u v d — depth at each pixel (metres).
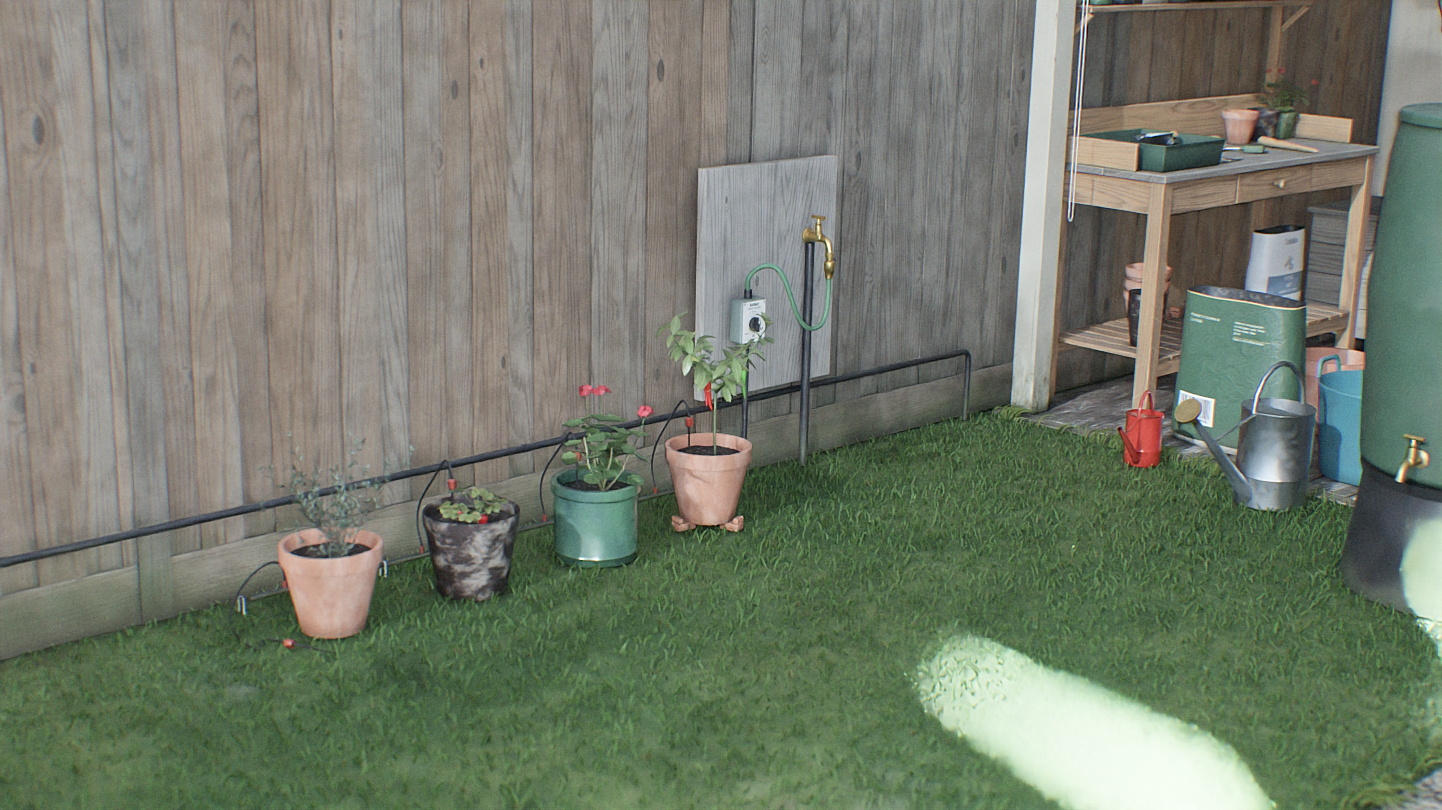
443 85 4.695
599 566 4.813
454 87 4.719
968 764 3.766
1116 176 6.182
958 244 6.218
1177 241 7.104
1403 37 7.827
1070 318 6.729
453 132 4.744
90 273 4.156
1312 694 4.181
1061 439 6.166
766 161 5.488
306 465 4.637
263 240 4.435
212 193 4.313
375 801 3.585
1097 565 4.979
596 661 4.271
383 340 4.726
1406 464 4.542
